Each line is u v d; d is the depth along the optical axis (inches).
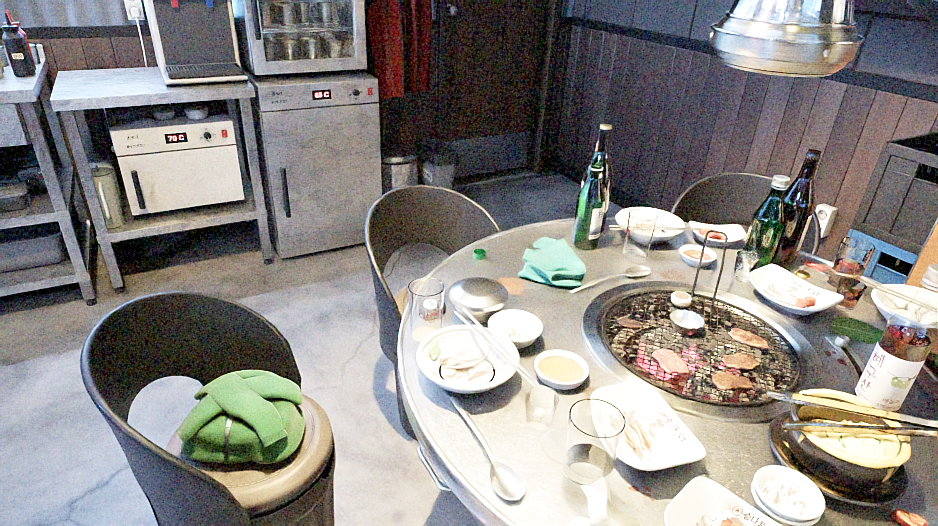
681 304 45.48
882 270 71.25
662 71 116.42
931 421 30.89
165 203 94.54
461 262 51.46
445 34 123.13
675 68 113.46
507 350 38.39
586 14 132.15
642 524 28.76
